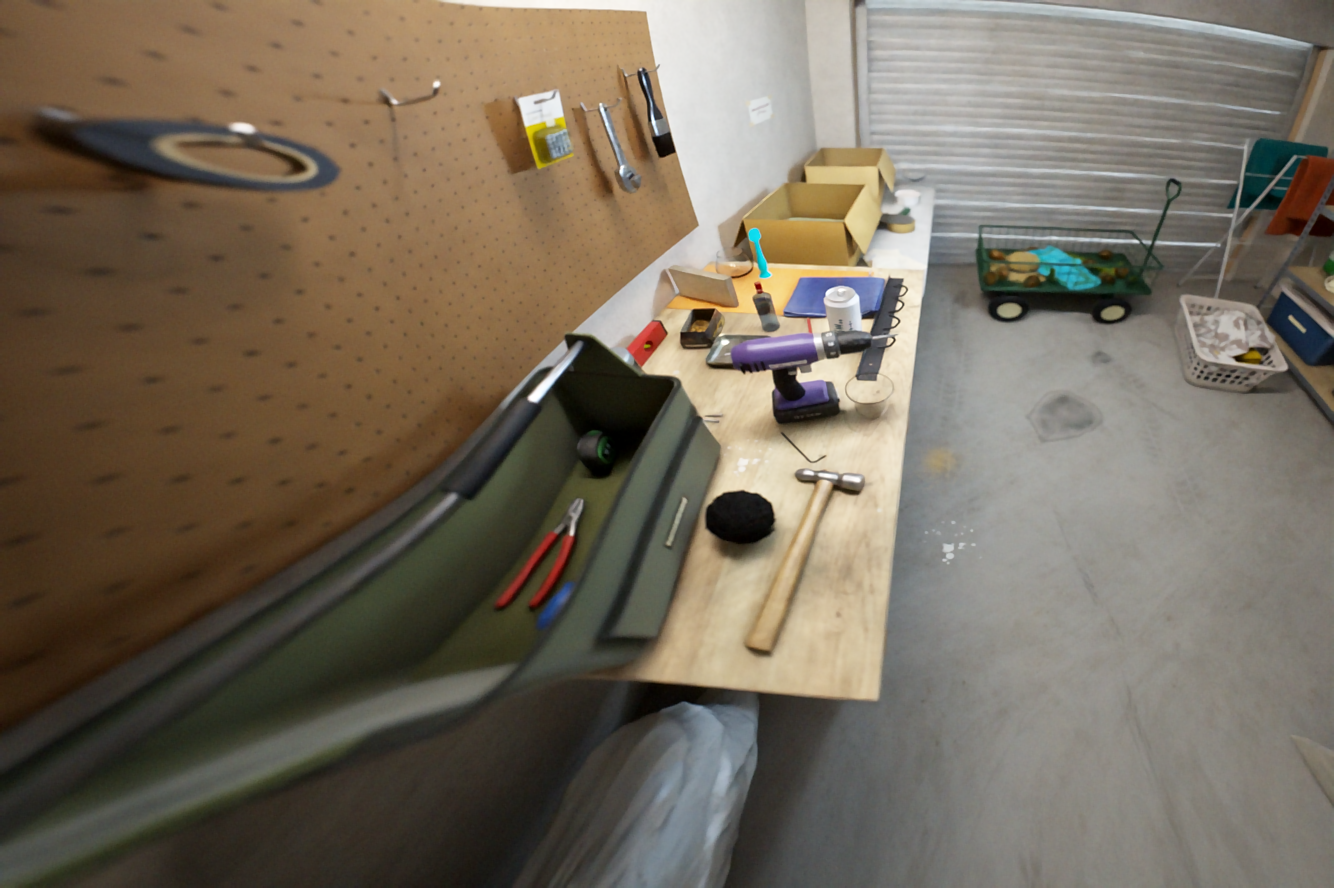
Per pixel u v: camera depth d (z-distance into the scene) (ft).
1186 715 2.278
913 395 5.759
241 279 0.869
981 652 2.727
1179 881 1.901
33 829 0.756
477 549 1.154
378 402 1.088
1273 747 2.203
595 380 1.786
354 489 1.042
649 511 1.360
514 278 1.774
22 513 0.780
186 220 0.823
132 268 0.792
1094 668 2.548
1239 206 7.404
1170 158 7.615
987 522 4.053
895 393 2.536
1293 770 2.154
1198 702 2.331
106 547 0.830
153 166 0.730
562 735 1.804
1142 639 2.751
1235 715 2.288
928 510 4.176
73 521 0.805
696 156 3.579
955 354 6.576
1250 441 4.933
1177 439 5.049
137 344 0.802
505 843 1.708
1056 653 2.693
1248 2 5.359
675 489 1.522
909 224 5.467
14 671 0.823
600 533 1.055
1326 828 2.050
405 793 1.362
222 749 0.849
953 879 1.853
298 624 0.678
